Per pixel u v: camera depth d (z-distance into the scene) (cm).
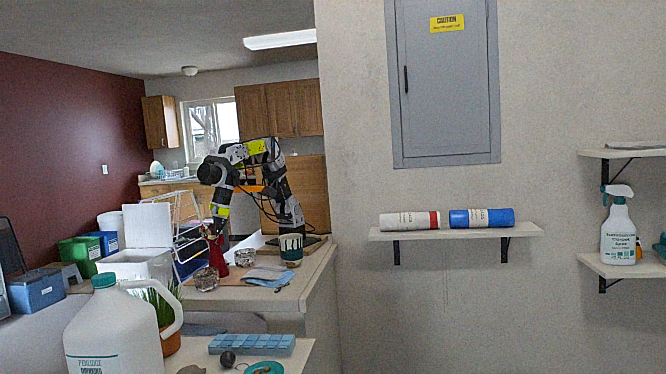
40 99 404.3
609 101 122.2
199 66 517.2
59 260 418.0
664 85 118.8
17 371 235.4
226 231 397.1
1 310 337.1
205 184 106.6
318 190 158.9
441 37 127.1
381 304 145.1
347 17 132.2
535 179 129.5
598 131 124.0
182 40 387.3
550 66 123.7
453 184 134.3
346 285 146.3
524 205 131.3
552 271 132.8
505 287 136.4
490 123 129.0
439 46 127.6
